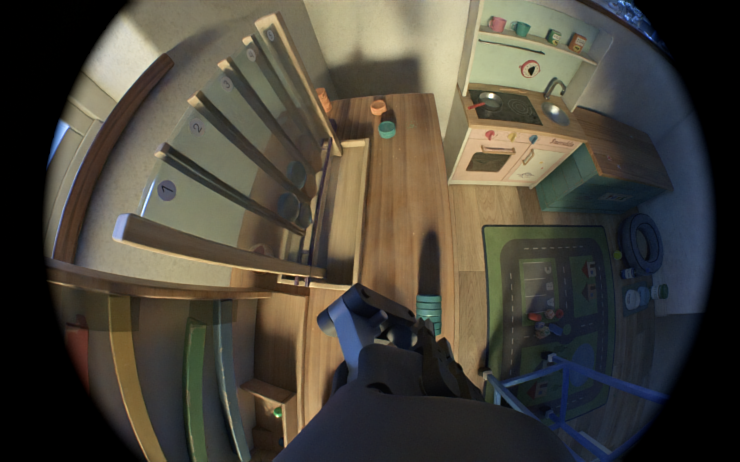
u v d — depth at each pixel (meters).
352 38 0.581
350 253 0.271
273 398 0.182
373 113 0.360
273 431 0.187
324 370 0.227
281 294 0.258
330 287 0.245
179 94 0.174
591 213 0.912
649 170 0.458
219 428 0.128
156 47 0.106
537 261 0.895
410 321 0.098
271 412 0.199
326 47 0.614
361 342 0.059
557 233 0.919
